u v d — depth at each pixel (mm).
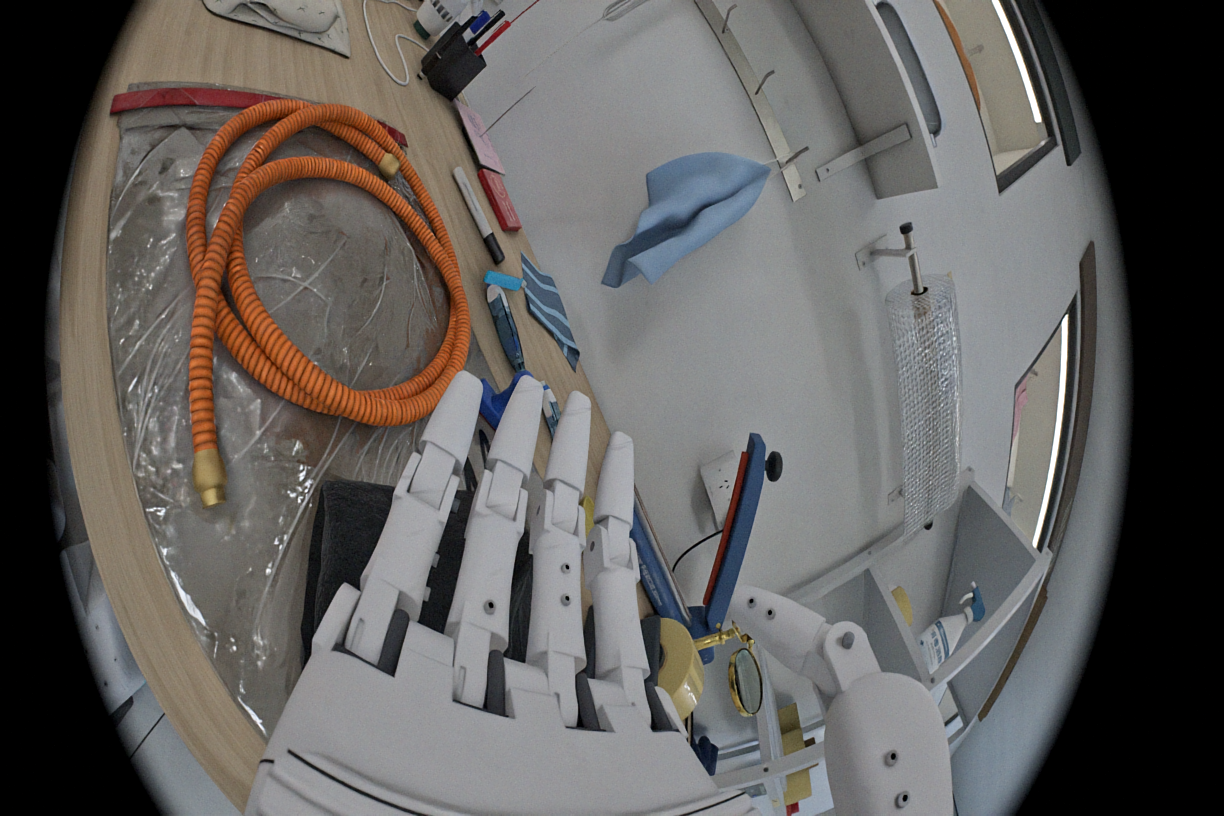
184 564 54
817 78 418
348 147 233
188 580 53
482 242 446
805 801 1133
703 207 523
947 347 321
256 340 115
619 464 111
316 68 193
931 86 220
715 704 902
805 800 1127
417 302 284
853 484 603
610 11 460
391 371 231
